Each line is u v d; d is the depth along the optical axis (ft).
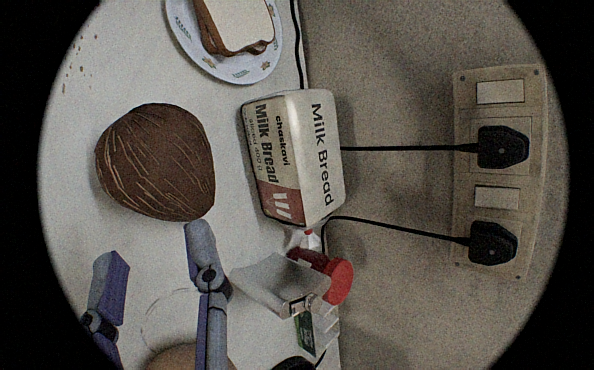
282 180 0.931
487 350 1.018
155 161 0.523
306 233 1.154
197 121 0.649
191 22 0.822
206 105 0.913
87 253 0.641
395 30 0.980
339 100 1.274
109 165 0.512
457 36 0.828
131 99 0.716
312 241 1.152
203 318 0.262
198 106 0.889
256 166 1.028
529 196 0.729
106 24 0.624
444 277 1.119
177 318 0.865
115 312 0.292
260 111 0.902
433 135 0.999
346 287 1.172
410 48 0.962
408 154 1.098
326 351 1.684
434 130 0.990
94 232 0.657
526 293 0.853
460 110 0.824
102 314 0.274
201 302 0.279
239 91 1.018
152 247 0.794
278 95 0.835
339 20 1.143
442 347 1.210
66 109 0.577
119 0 0.636
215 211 0.972
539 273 0.803
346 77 1.209
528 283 0.843
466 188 0.878
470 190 0.869
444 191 1.026
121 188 0.528
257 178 1.054
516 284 0.883
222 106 0.964
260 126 0.925
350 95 1.221
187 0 0.797
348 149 1.147
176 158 0.551
